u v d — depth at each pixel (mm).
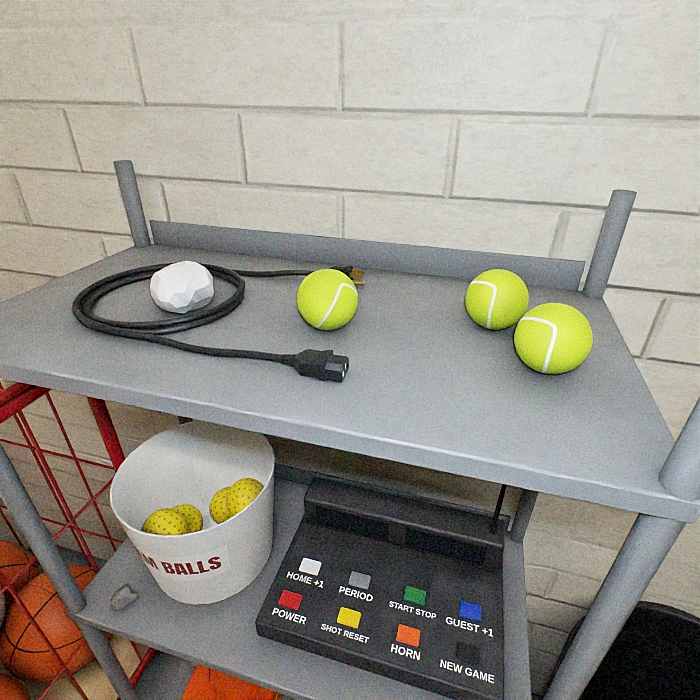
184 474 830
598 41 472
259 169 645
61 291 561
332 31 535
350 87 559
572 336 369
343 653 620
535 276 587
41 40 639
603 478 300
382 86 549
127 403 394
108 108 663
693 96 473
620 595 346
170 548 611
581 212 558
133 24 593
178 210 717
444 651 617
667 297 580
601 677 877
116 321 462
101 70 637
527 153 542
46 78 666
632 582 335
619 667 858
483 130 543
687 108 480
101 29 608
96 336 462
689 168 505
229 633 676
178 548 612
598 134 513
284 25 545
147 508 769
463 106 536
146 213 736
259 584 744
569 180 544
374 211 629
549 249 590
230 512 766
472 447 325
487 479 323
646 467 309
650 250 558
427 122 555
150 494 777
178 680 1049
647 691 862
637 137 504
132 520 713
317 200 644
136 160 693
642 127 498
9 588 699
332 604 672
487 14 487
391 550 752
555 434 338
